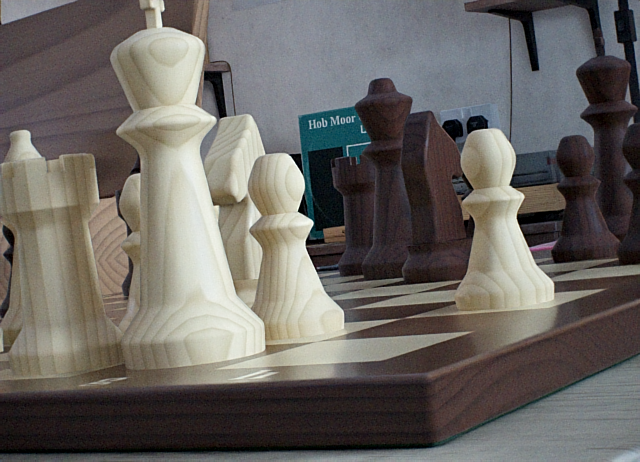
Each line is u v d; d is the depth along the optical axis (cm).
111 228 78.7
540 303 36.3
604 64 55.7
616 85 55.9
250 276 40.5
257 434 27.0
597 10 345.5
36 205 33.6
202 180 32.9
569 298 36.7
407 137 51.1
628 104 56.1
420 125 50.9
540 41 355.7
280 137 403.1
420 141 50.7
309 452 26.3
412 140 50.9
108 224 78.6
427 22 373.5
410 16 376.2
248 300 40.4
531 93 358.3
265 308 35.7
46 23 95.0
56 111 92.4
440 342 30.0
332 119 365.4
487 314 35.1
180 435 28.0
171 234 32.3
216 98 412.2
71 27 92.9
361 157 61.8
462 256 50.6
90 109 89.9
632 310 33.5
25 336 34.1
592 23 344.9
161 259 32.3
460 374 26.0
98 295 34.6
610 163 56.0
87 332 33.9
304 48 396.1
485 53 364.7
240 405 27.2
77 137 90.3
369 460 24.7
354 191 62.1
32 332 34.0
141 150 32.7
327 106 393.3
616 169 55.9
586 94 56.6
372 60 384.0
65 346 33.5
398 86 380.0
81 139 90.0
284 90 401.0
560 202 312.5
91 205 34.4
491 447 24.5
